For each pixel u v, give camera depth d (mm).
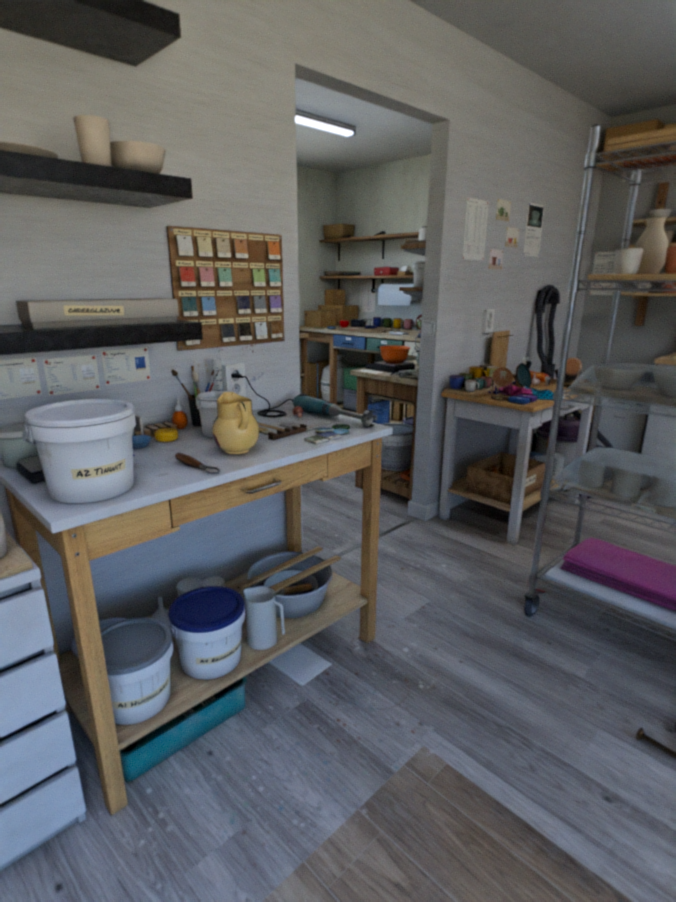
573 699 1760
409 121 3708
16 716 1154
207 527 2016
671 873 1241
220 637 1512
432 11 2209
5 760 1159
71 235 1468
